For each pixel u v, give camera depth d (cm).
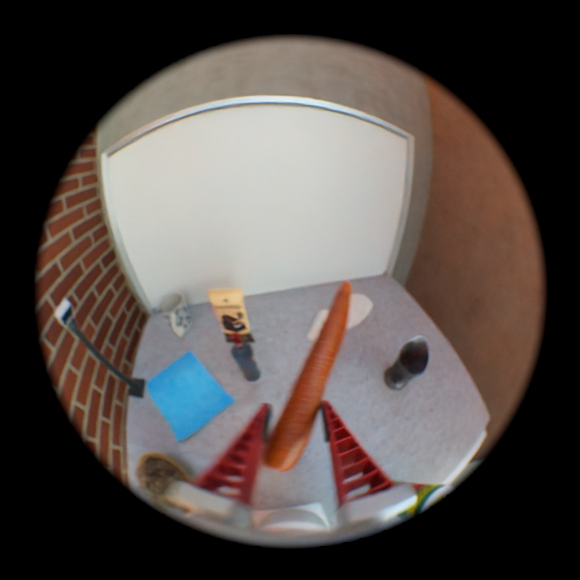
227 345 42.5
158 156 23.2
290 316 50.9
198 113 19.2
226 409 28.9
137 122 16.1
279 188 39.5
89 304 27.3
